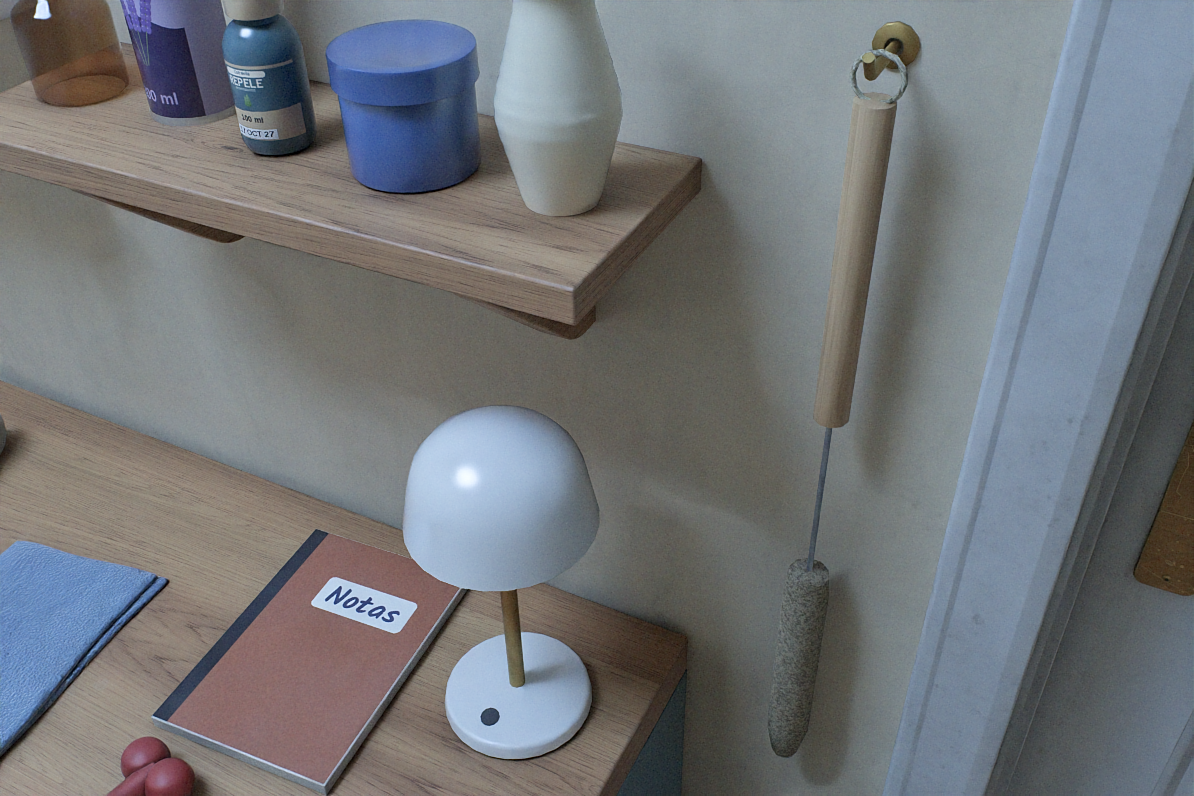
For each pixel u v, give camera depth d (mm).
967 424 662
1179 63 493
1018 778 932
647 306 724
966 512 682
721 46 600
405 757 792
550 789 769
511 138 560
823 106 593
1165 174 522
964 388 649
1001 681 750
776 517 777
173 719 807
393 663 843
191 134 679
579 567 911
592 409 801
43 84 748
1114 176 533
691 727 963
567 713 801
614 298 734
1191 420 685
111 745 804
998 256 594
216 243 893
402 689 839
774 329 688
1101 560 773
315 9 714
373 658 847
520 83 542
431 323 829
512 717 796
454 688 820
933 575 740
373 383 900
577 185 574
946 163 579
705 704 936
